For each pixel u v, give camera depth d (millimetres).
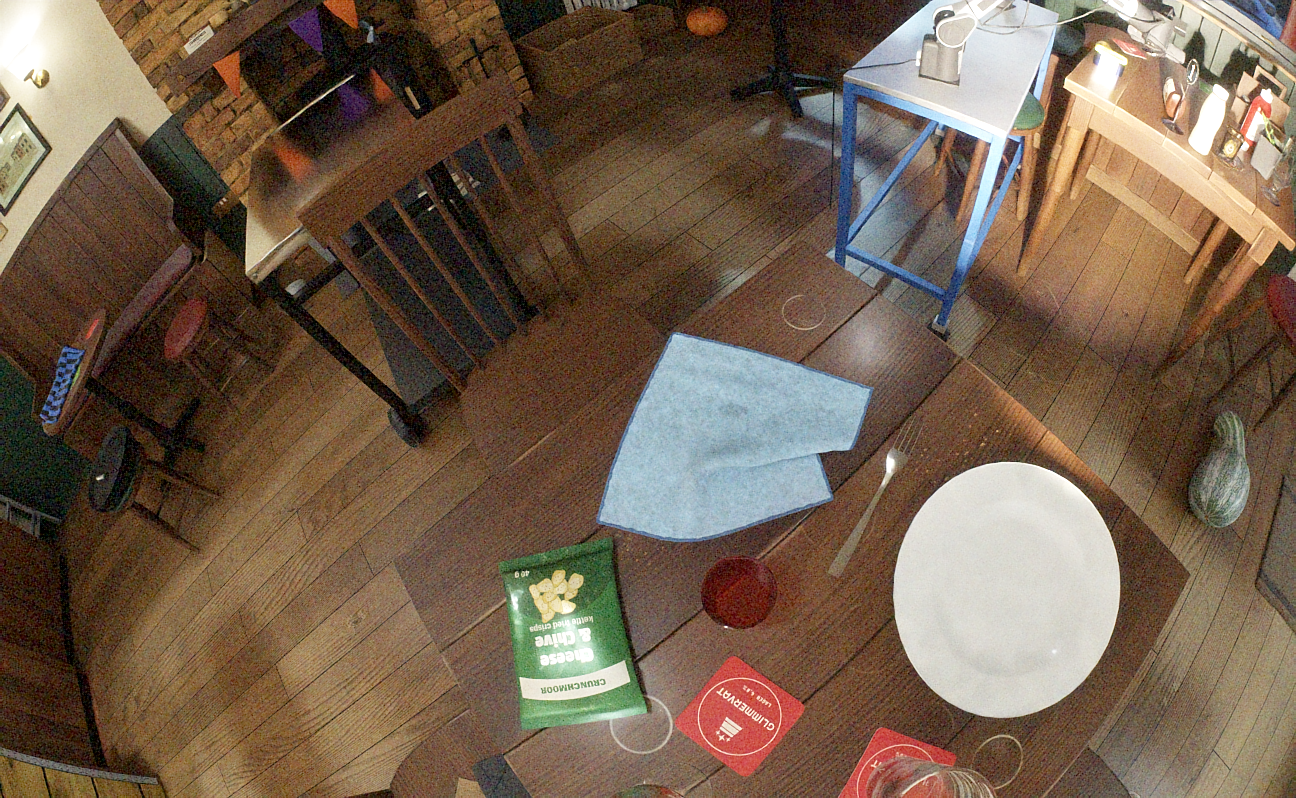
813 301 671
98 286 1614
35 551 1415
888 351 615
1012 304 1420
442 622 549
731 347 657
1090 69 877
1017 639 418
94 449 1696
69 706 1023
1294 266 1067
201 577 1474
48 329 1438
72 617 1487
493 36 2148
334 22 1718
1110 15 1268
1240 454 847
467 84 2241
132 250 1694
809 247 718
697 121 2139
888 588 484
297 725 1153
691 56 2488
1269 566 779
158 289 1686
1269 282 795
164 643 1348
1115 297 1349
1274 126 611
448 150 783
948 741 392
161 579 1503
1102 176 1547
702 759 434
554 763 452
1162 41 552
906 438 558
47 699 903
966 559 473
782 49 1951
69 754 827
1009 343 1360
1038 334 1352
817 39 2294
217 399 1935
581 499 597
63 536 1808
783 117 2058
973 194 1668
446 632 542
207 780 1045
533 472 625
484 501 618
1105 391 1216
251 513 1573
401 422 1458
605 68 2475
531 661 494
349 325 1932
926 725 406
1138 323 1286
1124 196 1507
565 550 558
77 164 1212
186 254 1778
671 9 2653
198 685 1244
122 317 1708
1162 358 1208
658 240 1801
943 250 1566
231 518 1581
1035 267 1467
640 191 1955
